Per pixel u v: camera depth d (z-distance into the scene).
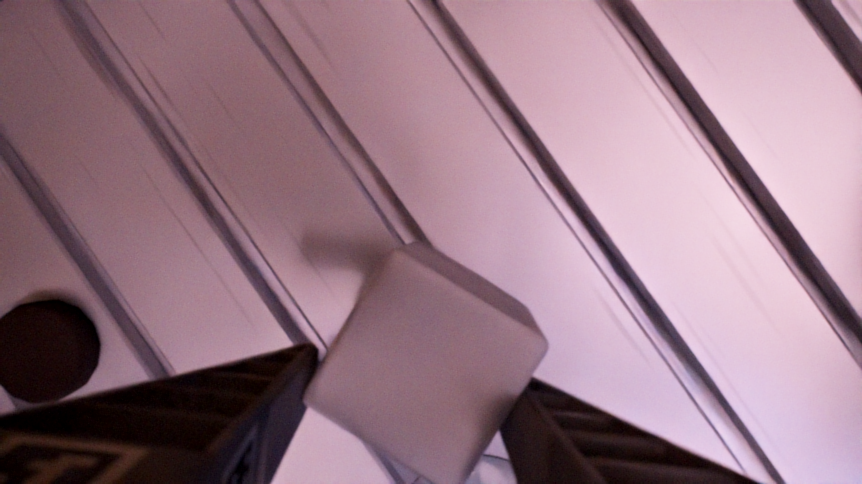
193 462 0.082
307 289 0.247
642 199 0.236
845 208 0.231
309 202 0.246
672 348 0.248
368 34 0.242
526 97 0.238
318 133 0.245
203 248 0.250
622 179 0.236
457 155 0.241
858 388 0.232
